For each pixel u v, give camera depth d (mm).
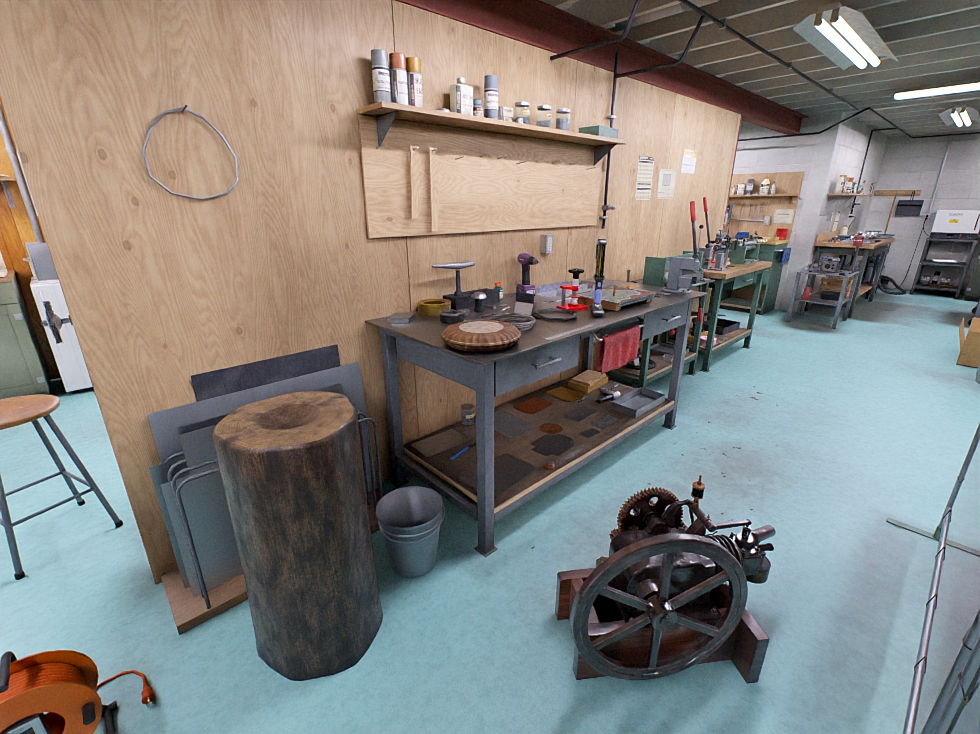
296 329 1861
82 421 3053
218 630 1557
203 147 1503
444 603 1659
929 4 2493
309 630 1344
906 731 1102
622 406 2688
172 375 1601
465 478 2049
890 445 2726
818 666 1431
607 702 1329
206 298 1615
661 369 3405
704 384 3644
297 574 1277
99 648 1495
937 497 2246
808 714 1297
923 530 2012
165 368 1581
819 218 5645
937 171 6963
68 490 2319
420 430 2454
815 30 2584
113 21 1291
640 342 3932
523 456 2244
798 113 5199
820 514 2126
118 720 1287
